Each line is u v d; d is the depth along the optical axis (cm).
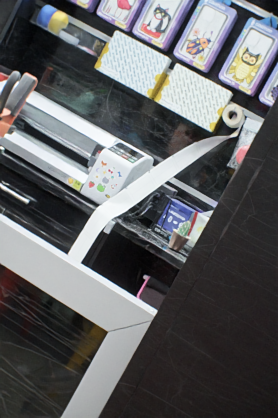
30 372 105.3
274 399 85.6
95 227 214.0
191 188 239.2
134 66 238.7
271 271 85.8
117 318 101.2
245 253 86.6
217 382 87.2
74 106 249.2
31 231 221.9
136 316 100.6
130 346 100.7
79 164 237.9
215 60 237.7
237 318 86.7
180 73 234.9
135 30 238.4
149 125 242.8
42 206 221.2
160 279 241.4
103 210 215.3
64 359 104.1
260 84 232.7
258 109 234.2
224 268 87.2
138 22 238.1
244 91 229.8
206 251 89.0
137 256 243.4
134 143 244.0
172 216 226.0
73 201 217.2
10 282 106.2
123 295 101.3
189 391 88.0
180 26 240.6
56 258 103.5
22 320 105.7
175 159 226.6
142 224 233.2
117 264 245.0
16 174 223.3
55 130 241.0
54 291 103.5
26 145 227.0
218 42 232.0
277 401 85.5
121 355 101.0
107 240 220.3
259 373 86.1
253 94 231.4
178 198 239.0
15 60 250.1
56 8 251.1
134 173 222.6
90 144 233.1
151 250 211.3
